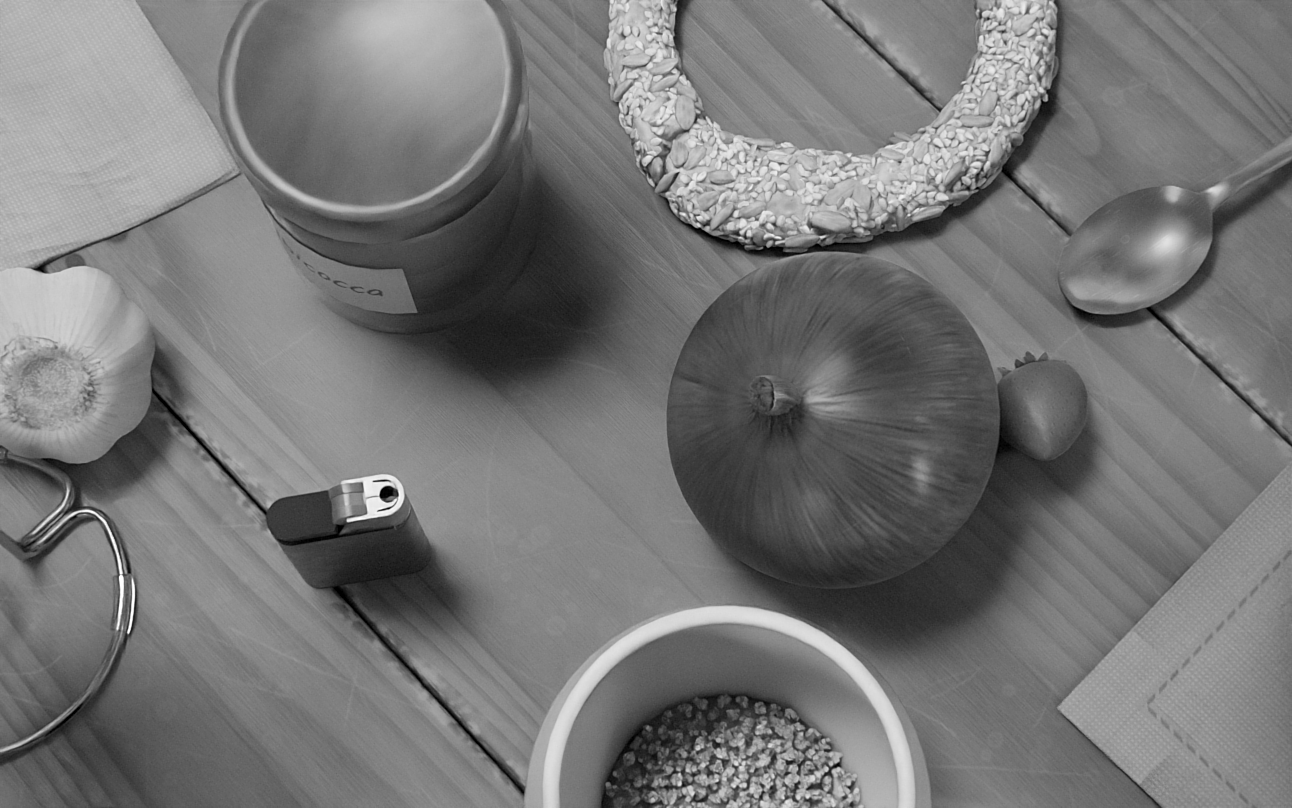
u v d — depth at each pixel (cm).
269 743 65.1
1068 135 68.9
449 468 66.9
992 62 67.9
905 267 68.0
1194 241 67.4
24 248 68.8
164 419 67.5
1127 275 67.5
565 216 68.7
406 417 67.3
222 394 67.6
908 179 67.1
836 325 60.0
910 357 59.8
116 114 69.7
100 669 65.4
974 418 60.5
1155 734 64.1
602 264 68.3
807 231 67.1
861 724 62.5
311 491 66.8
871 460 59.5
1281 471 66.2
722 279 68.1
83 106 69.6
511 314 68.0
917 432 59.6
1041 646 65.2
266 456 67.1
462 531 66.4
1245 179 67.1
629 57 68.3
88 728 65.4
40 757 65.2
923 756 59.9
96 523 66.8
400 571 65.8
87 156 69.3
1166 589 65.5
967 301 67.7
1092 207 68.3
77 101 69.7
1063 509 66.1
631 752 63.6
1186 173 68.5
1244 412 66.7
